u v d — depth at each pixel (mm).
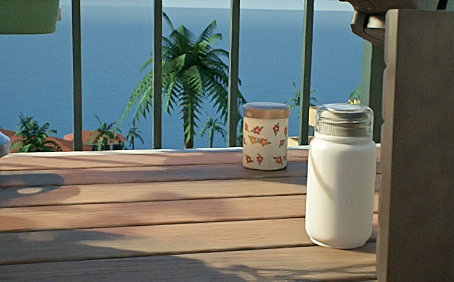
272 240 549
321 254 520
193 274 475
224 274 476
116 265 489
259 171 781
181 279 466
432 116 389
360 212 526
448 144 400
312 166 533
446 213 408
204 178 745
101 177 738
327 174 522
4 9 786
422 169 391
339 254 520
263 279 469
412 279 399
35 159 817
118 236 550
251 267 490
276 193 690
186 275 473
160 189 695
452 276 419
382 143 381
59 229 571
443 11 383
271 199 667
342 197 521
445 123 396
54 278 463
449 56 391
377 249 392
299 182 735
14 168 770
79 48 963
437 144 395
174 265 491
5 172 751
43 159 818
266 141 776
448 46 389
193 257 508
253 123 777
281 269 488
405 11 366
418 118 383
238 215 613
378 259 390
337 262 504
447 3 605
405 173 383
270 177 761
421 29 375
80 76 970
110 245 529
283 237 556
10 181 713
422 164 390
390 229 382
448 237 412
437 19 381
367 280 480
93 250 518
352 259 510
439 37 384
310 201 539
